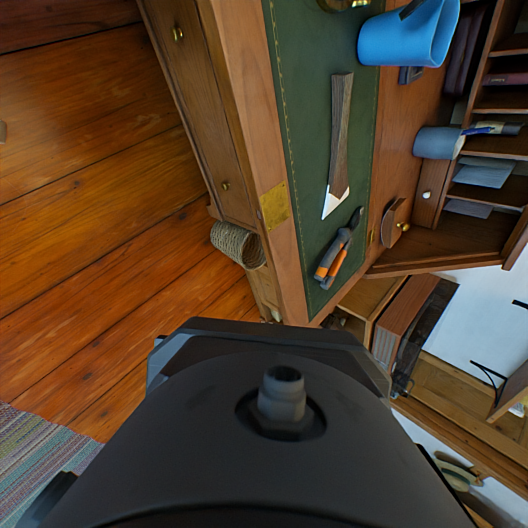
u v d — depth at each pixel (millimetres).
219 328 133
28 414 993
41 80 688
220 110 748
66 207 830
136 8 763
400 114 525
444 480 60
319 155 394
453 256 711
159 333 1284
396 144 565
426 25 294
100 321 1051
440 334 1338
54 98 717
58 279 891
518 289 944
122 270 1034
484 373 1295
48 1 645
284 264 443
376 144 504
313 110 349
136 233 1016
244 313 1711
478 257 703
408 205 784
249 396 51
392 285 1046
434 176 718
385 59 343
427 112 615
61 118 742
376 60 353
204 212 1196
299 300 532
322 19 302
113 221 942
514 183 702
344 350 124
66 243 867
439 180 715
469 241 749
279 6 260
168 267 1175
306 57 307
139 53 809
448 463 1990
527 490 1646
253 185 334
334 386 58
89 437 1230
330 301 648
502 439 1807
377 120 473
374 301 1011
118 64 784
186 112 864
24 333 883
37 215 788
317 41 309
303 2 276
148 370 130
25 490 1102
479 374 1321
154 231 1064
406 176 680
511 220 773
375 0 350
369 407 56
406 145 604
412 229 834
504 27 524
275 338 127
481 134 676
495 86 651
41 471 1120
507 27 537
